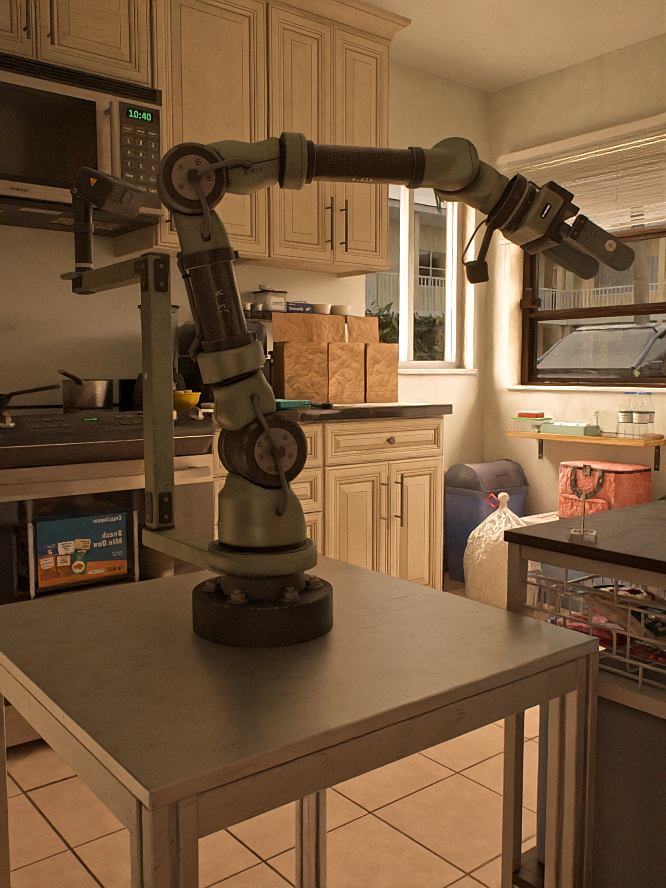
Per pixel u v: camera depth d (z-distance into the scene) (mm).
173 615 1022
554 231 936
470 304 4228
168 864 610
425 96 3894
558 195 935
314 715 726
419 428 3111
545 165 3985
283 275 3450
